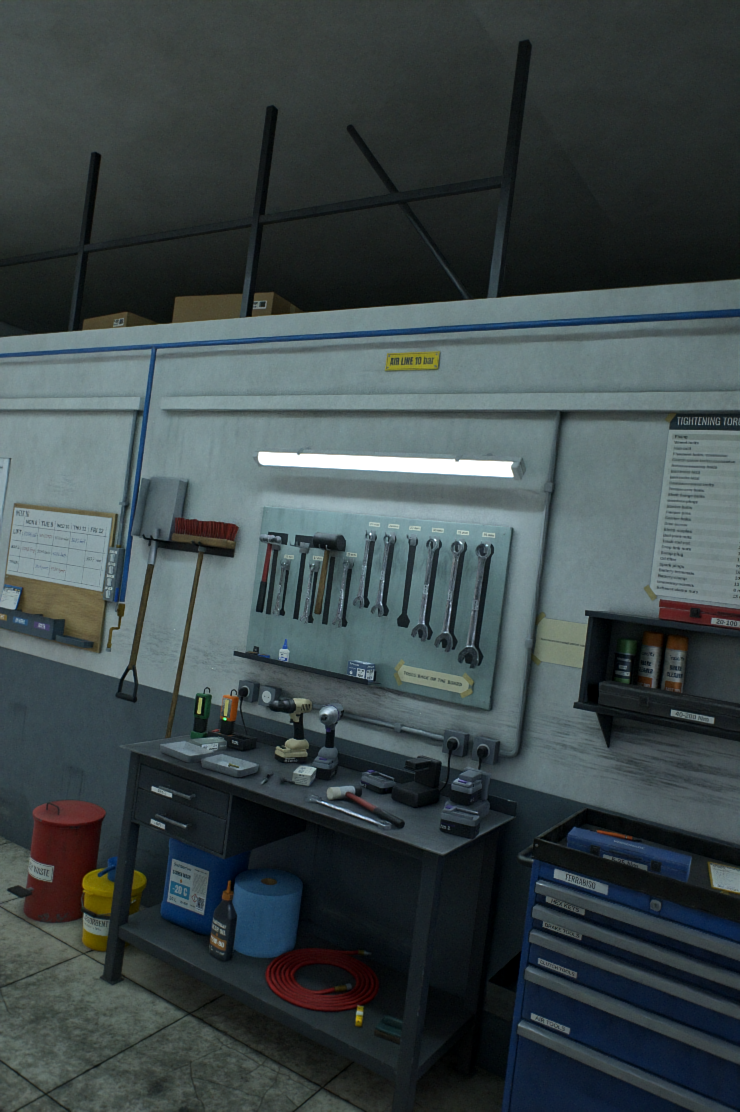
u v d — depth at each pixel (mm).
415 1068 2368
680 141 4503
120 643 3916
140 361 3984
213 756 2954
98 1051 2621
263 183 3666
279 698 3350
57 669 4149
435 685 2974
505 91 4218
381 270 6144
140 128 4368
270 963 2870
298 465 3268
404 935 2987
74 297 4330
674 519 2583
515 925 2765
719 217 5326
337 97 4202
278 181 4924
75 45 3755
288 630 3355
